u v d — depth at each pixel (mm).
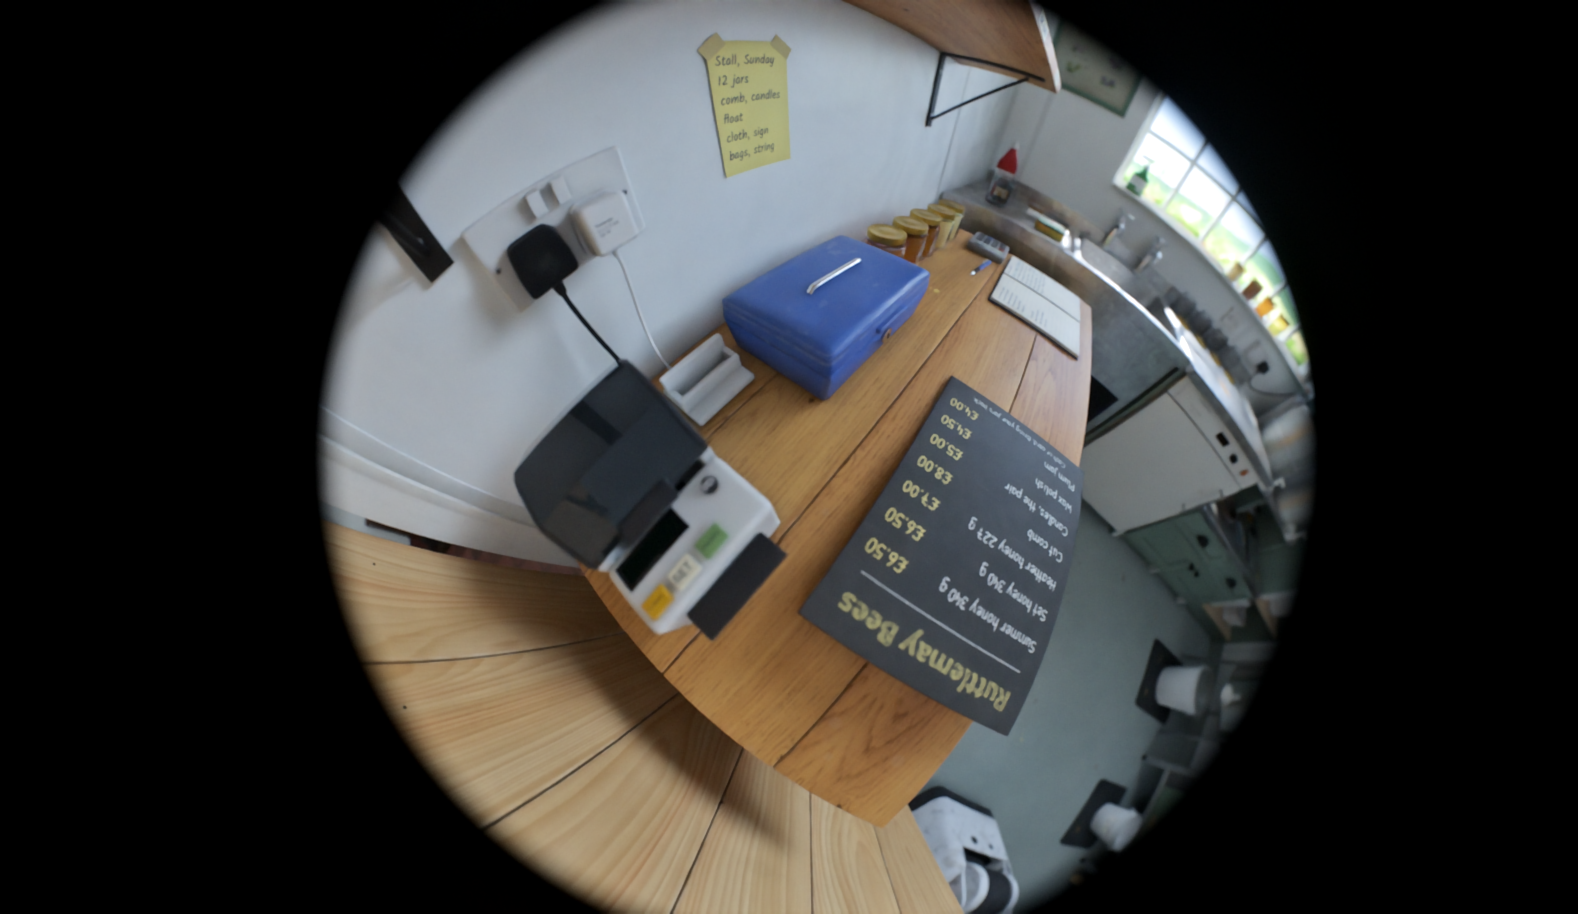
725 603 188
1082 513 1090
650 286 259
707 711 192
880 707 200
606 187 145
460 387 137
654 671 341
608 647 305
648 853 81
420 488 122
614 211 147
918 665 192
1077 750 604
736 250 318
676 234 239
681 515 193
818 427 315
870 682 210
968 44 145
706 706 194
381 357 62
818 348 259
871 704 201
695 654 215
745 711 195
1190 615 784
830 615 209
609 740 171
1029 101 435
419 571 111
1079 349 415
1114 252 648
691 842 113
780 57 137
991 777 616
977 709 171
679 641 218
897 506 258
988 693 178
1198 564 631
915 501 261
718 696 199
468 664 106
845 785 164
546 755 104
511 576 238
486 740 72
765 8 80
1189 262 423
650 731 224
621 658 307
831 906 84
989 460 290
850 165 339
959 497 266
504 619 182
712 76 124
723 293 353
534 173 96
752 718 192
